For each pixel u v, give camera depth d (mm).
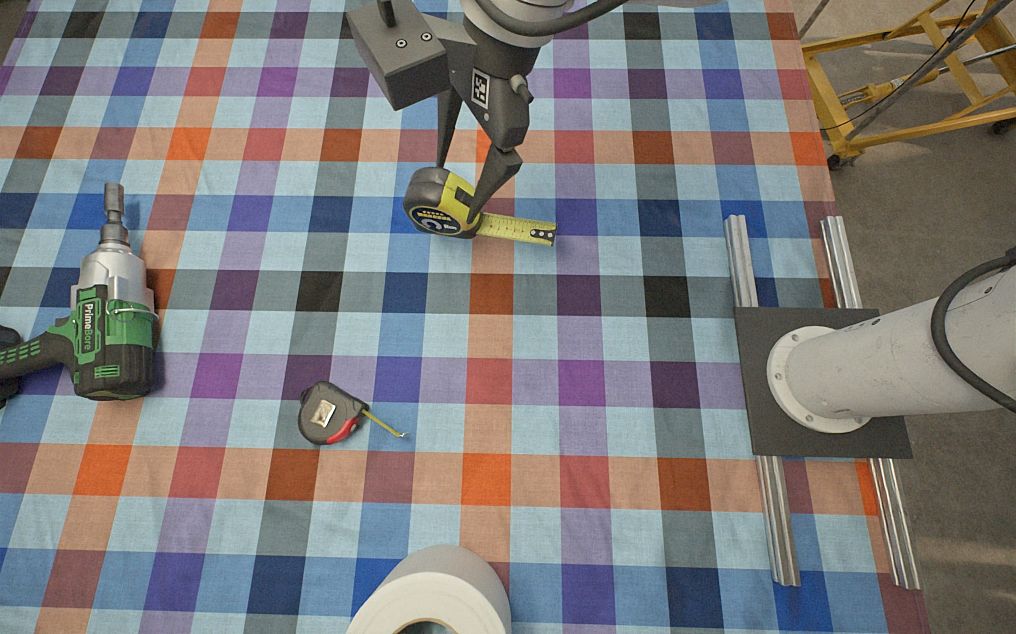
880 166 1476
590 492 502
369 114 657
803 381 470
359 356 552
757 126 640
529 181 620
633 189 613
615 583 476
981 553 1143
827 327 526
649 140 636
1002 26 1424
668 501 498
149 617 474
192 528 498
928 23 1385
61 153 646
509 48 313
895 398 375
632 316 561
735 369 540
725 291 569
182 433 528
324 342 558
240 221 609
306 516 500
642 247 588
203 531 497
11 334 548
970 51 1607
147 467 518
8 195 627
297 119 657
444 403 534
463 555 458
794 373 484
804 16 1666
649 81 666
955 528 1160
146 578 484
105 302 504
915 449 1218
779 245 586
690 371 540
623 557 483
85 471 518
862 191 1450
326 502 504
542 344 552
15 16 1731
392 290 576
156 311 573
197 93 673
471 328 560
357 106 662
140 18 719
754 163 622
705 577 476
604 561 482
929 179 1459
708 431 519
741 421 522
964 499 1180
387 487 507
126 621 473
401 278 581
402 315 566
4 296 583
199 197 621
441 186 457
